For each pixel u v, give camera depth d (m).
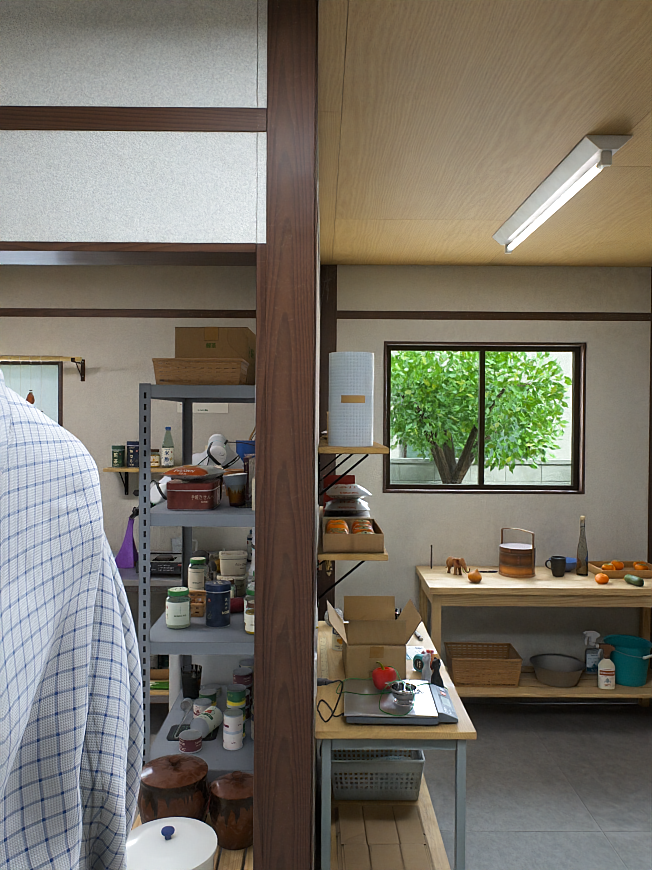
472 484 4.271
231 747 2.478
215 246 1.464
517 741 3.716
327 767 2.222
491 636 4.217
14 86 1.464
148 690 2.332
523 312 4.186
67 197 1.468
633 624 4.218
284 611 1.476
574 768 3.431
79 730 0.334
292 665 1.478
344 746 2.226
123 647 0.387
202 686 3.066
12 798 0.312
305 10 1.459
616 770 3.414
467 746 3.655
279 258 1.466
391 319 4.188
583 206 3.015
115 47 1.464
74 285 4.180
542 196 2.792
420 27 1.648
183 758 2.221
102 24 1.463
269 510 1.473
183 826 1.871
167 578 3.689
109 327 4.184
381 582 4.211
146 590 2.327
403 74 1.873
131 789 0.407
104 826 0.358
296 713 1.480
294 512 1.474
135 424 4.193
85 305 4.182
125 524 4.201
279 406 1.470
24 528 0.295
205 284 4.182
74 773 0.328
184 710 2.809
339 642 2.951
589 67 1.829
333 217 3.204
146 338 4.186
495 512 4.206
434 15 1.599
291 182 1.464
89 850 0.359
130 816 0.409
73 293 4.181
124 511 4.200
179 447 4.196
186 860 1.738
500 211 3.095
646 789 3.240
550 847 2.795
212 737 2.571
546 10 1.576
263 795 1.482
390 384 4.247
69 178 1.467
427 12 1.587
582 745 3.675
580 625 4.218
